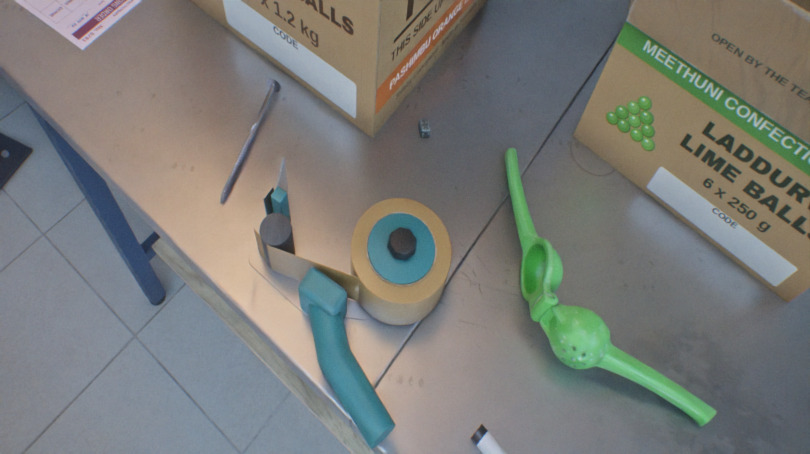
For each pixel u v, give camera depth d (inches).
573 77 30.72
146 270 53.46
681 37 21.46
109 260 60.12
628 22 22.89
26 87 27.55
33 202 62.61
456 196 26.54
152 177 25.73
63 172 64.69
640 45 23.39
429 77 29.91
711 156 23.90
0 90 69.39
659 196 26.98
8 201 62.44
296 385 47.30
